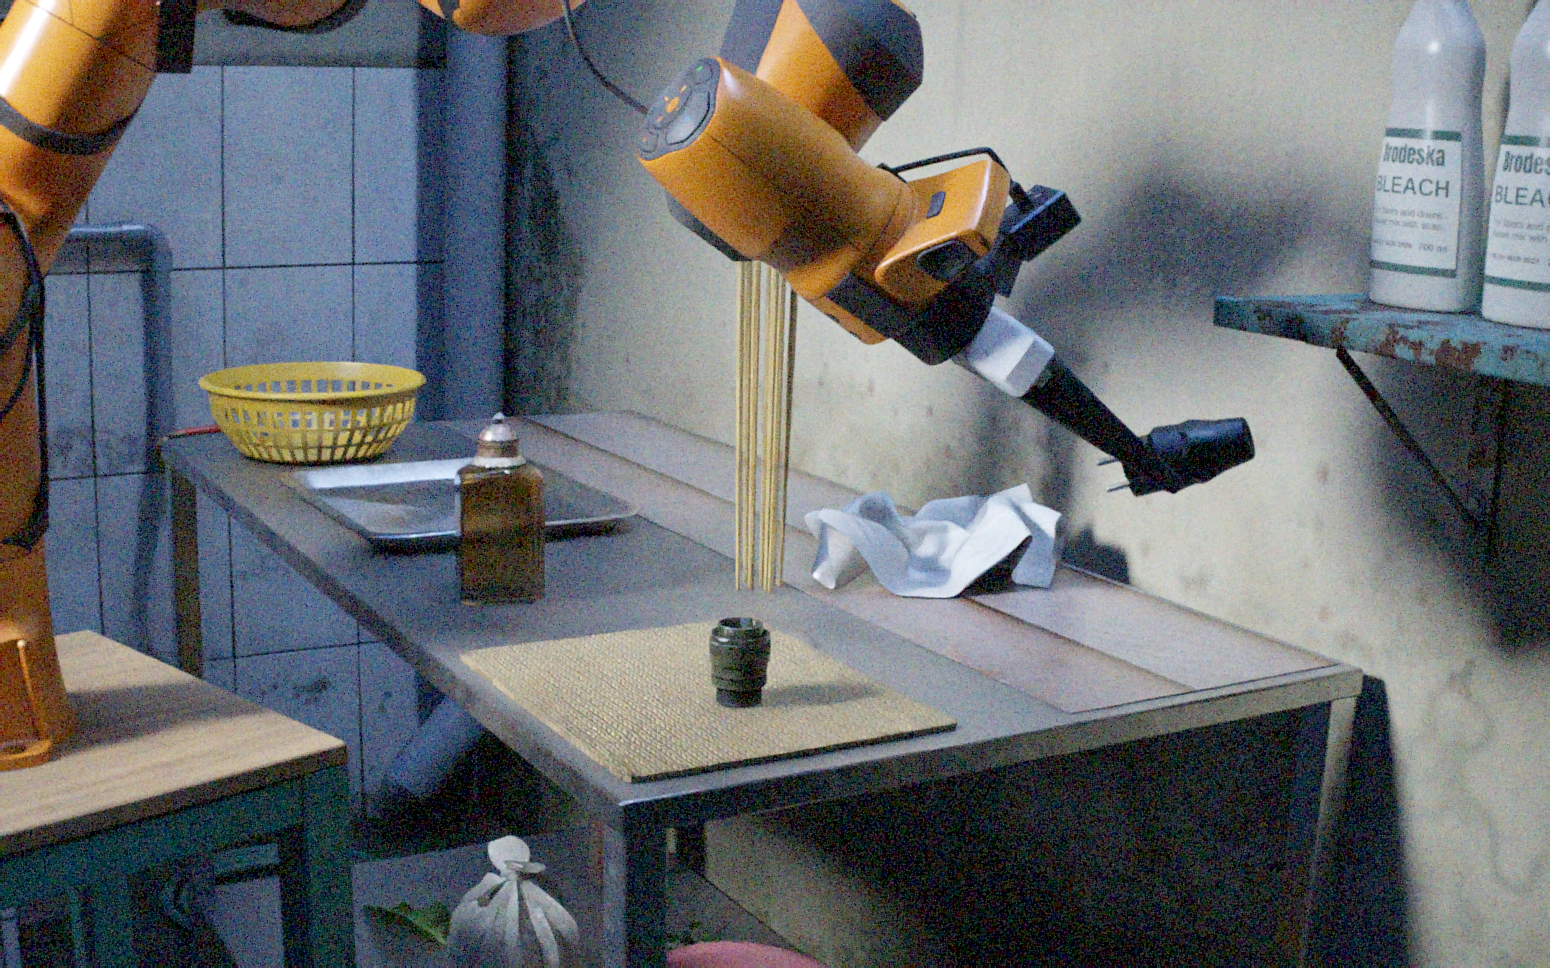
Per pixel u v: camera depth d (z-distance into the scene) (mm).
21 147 1205
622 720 1189
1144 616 1489
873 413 1958
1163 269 1555
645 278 2395
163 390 2649
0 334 1167
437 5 1169
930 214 1032
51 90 1195
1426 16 1163
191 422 2721
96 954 1588
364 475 1887
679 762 1117
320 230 2766
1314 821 1380
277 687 2868
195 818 1246
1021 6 1688
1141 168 1567
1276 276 1442
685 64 2259
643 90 2362
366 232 2803
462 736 2855
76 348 2613
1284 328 1167
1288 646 1414
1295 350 1431
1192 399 1537
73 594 2677
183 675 1470
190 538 2115
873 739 1173
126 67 1220
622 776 1093
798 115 1021
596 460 2058
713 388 2258
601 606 1472
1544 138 1087
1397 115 1190
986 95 1746
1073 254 1655
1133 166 1576
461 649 1344
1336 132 1374
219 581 2789
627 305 2447
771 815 2213
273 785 1293
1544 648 1244
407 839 2914
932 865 1925
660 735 1163
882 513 1595
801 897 2168
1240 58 1454
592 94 2495
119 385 2655
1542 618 1244
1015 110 1709
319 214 2761
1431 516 1325
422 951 2090
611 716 1196
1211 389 1516
